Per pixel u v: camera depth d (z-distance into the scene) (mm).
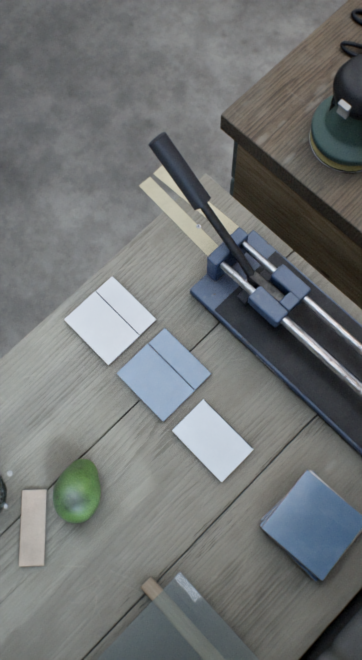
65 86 2156
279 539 857
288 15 2198
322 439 922
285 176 1049
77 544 896
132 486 916
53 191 2041
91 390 960
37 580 885
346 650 775
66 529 903
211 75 2141
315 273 998
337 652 808
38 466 931
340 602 858
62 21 2235
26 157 2082
